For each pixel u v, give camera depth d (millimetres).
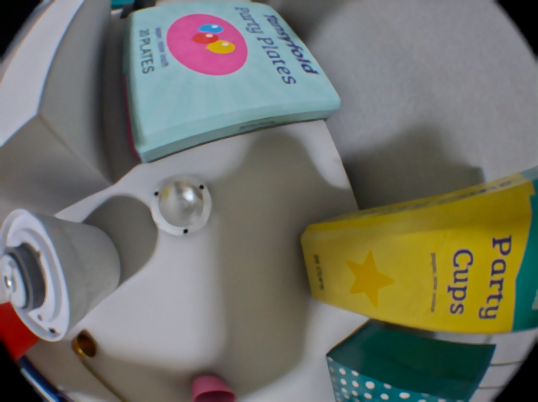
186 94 142
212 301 161
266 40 189
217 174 184
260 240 189
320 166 232
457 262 65
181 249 160
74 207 122
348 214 205
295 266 198
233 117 159
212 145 186
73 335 90
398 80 163
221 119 154
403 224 99
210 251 169
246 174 195
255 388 153
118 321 121
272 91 175
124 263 137
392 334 180
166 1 187
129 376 105
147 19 133
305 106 192
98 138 119
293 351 179
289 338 181
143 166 157
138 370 112
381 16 132
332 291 158
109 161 144
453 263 67
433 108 142
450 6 53
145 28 132
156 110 131
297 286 195
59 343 74
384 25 137
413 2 87
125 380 100
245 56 172
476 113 99
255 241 187
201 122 146
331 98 207
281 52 193
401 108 175
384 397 100
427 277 82
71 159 73
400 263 99
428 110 148
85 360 86
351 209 240
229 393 127
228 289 169
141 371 113
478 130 104
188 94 143
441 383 68
